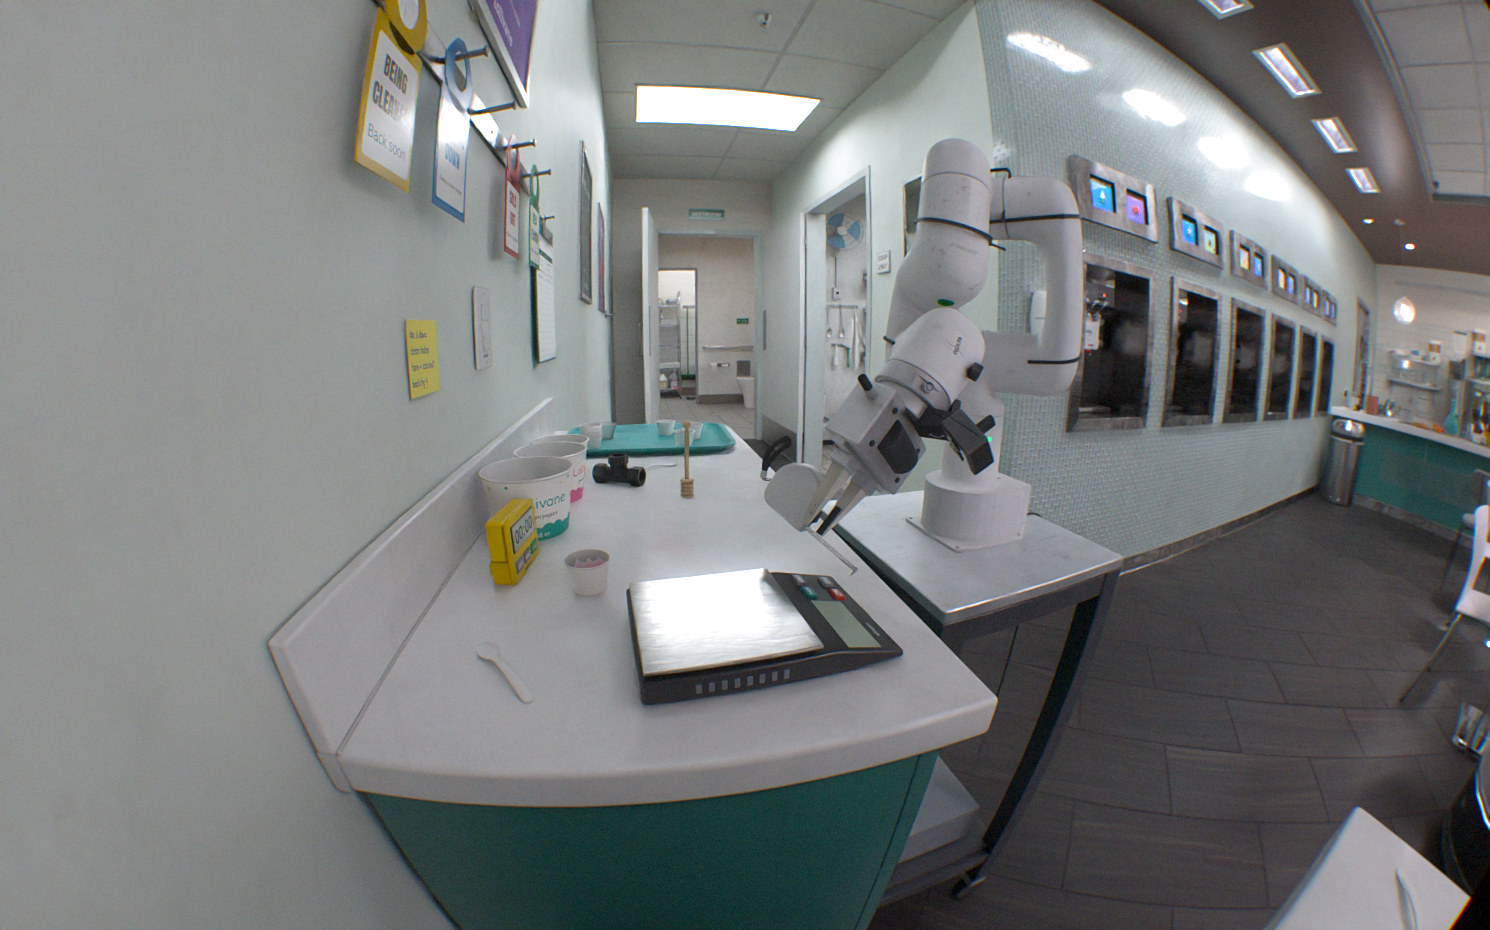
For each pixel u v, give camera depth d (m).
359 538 0.316
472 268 0.602
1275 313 2.021
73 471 0.079
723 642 0.321
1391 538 1.526
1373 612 1.019
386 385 0.374
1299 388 2.458
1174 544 2.118
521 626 0.378
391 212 0.359
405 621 0.342
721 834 0.279
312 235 0.247
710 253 7.411
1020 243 1.577
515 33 0.628
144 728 0.089
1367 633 0.929
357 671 0.257
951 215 0.441
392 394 0.386
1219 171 1.705
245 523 0.190
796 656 0.313
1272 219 1.879
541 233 1.008
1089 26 1.416
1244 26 0.991
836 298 5.060
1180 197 1.675
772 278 4.595
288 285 0.228
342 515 0.295
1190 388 2.089
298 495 0.243
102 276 0.088
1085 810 0.854
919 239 0.468
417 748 0.232
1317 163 1.686
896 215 2.457
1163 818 0.730
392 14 0.243
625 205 4.542
